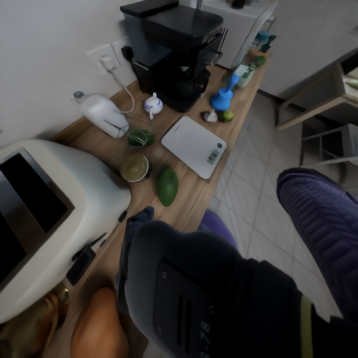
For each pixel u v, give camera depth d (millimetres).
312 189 134
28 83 269
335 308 763
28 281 132
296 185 152
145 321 69
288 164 1277
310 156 1342
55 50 277
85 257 161
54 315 209
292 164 1279
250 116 1626
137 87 563
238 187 1127
